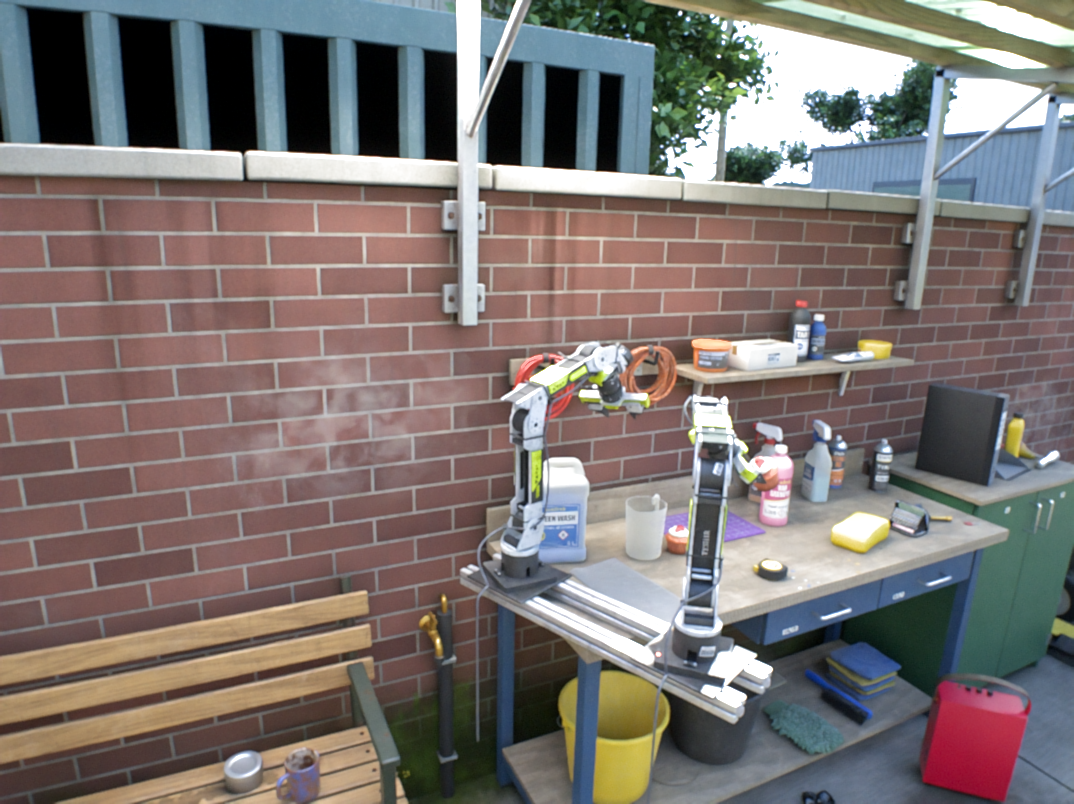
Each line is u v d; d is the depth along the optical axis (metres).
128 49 2.332
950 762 2.157
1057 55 1.926
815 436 2.389
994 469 2.432
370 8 2.608
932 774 2.188
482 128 2.901
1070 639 2.901
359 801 1.597
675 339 2.160
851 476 2.621
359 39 2.619
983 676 2.122
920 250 2.467
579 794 1.665
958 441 2.468
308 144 2.658
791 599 1.756
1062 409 3.276
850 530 1.993
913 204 2.450
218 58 2.457
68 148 1.363
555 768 2.074
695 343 2.079
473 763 2.210
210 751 1.817
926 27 1.691
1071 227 2.964
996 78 2.159
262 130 2.558
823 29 2.018
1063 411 3.284
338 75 2.613
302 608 1.752
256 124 2.563
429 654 2.042
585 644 1.497
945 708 2.127
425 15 2.700
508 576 1.681
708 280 2.162
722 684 1.313
